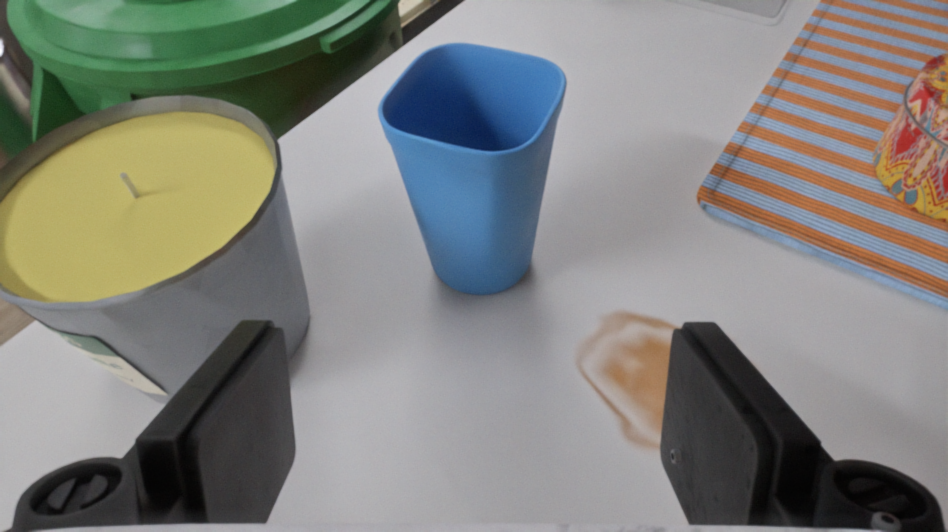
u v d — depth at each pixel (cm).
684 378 10.8
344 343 28.0
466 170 21.8
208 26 78.0
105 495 7.3
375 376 26.8
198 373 9.4
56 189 22.6
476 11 46.6
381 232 32.3
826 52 40.9
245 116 24.4
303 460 24.5
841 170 33.6
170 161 23.4
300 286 26.6
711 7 45.9
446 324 28.4
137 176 22.9
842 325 27.7
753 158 34.4
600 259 30.6
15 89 111.8
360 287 30.0
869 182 32.9
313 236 32.3
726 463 9.0
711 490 9.6
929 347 26.8
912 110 29.9
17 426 25.9
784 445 7.8
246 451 9.7
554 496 23.3
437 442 24.8
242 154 23.5
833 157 34.3
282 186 22.8
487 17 46.0
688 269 30.0
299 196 34.3
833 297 28.7
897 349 26.8
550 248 31.2
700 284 29.4
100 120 24.7
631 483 23.5
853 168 33.6
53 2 83.4
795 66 40.0
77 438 25.4
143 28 78.2
